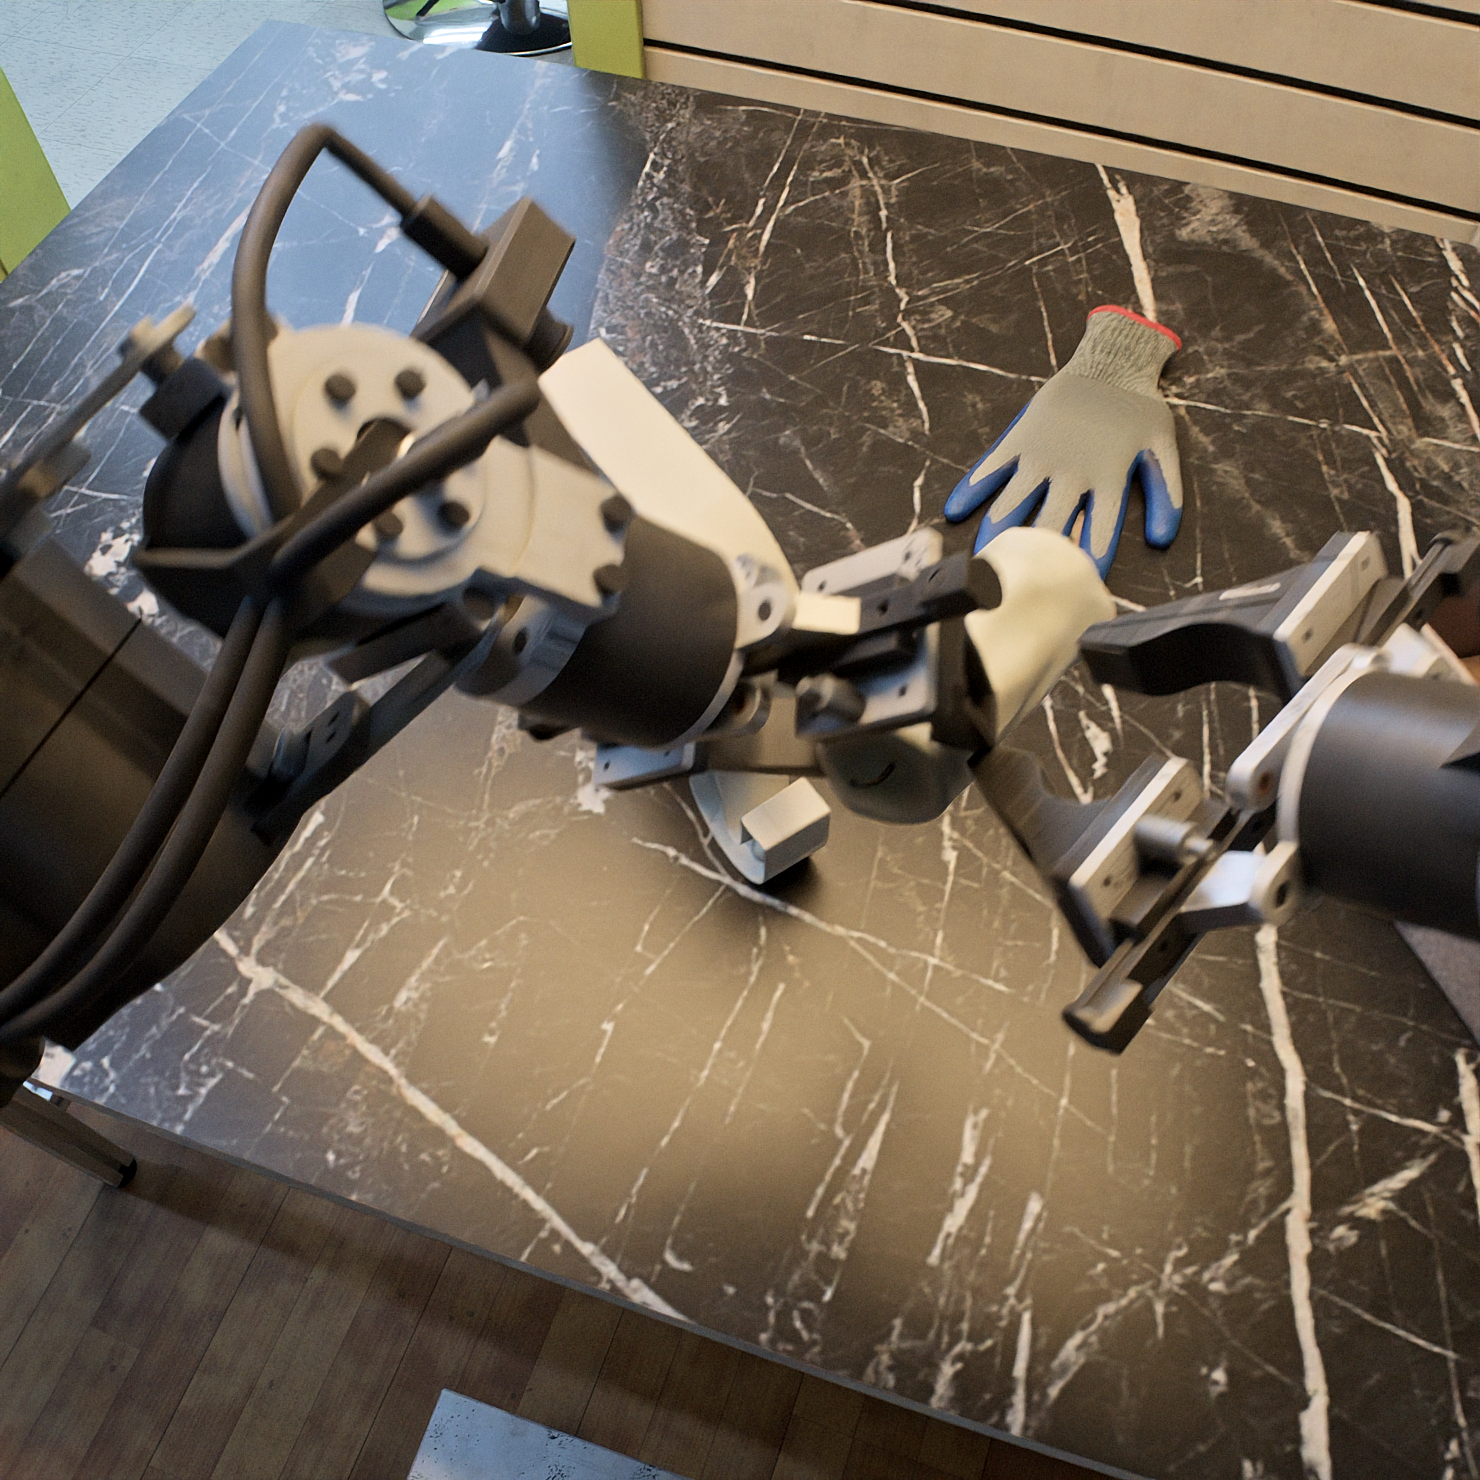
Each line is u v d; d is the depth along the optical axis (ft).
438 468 0.670
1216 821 0.975
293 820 0.871
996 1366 1.760
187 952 0.839
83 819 0.801
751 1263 1.834
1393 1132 1.933
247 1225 4.319
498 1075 1.982
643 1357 4.102
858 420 2.769
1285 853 0.932
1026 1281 1.821
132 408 2.788
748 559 1.031
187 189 3.227
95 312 2.967
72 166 7.654
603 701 0.953
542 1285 4.220
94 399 0.761
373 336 0.788
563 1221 1.865
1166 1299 1.806
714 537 1.637
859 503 2.637
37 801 0.787
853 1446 3.962
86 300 2.991
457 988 2.059
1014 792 1.112
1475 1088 1.969
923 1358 1.766
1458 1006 2.026
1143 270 3.042
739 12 3.549
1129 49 3.308
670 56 3.734
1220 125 3.347
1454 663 1.807
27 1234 4.287
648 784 1.225
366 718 0.928
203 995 2.053
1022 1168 1.906
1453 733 0.848
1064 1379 1.751
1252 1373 1.751
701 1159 1.913
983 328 2.929
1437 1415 1.716
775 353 2.884
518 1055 1.999
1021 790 1.109
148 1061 1.993
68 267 3.061
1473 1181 1.891
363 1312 4.172
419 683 0.912
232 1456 3.928
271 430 0.702
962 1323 1.791
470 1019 2.031
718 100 3.430
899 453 2.715
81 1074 1.980
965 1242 1.849
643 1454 3.950
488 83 3.479
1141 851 0.968
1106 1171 1.904
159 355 0.785
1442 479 2.675
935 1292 1.813
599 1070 1.986
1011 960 2.086
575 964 2.081
